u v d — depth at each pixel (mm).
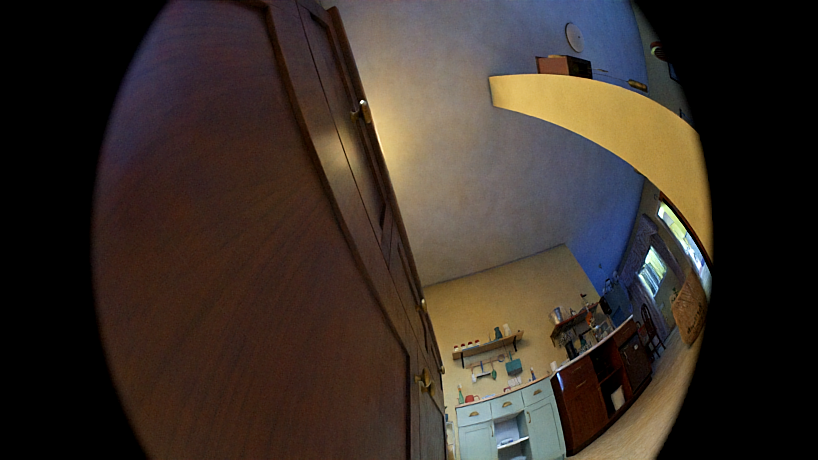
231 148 75
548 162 2084
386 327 283
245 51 73
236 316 68
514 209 2501
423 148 2136
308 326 122
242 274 78
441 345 2467
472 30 1365
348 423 129
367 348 205
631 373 705
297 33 128
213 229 63
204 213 58
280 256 110
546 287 2419
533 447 944
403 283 467
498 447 1113
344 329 169
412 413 282
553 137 1890
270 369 80
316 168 170
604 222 2486
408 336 375
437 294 3102
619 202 2201
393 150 2155
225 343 58
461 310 2747
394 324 300
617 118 377
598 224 2524
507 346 2111
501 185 2327
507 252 2907
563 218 2523
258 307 84
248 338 72
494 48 1443
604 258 2992
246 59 76
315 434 91
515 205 2467
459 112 1894
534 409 1190
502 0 1068
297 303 117
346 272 198
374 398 188
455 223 2653
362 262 230
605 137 507
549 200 2382
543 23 1091
